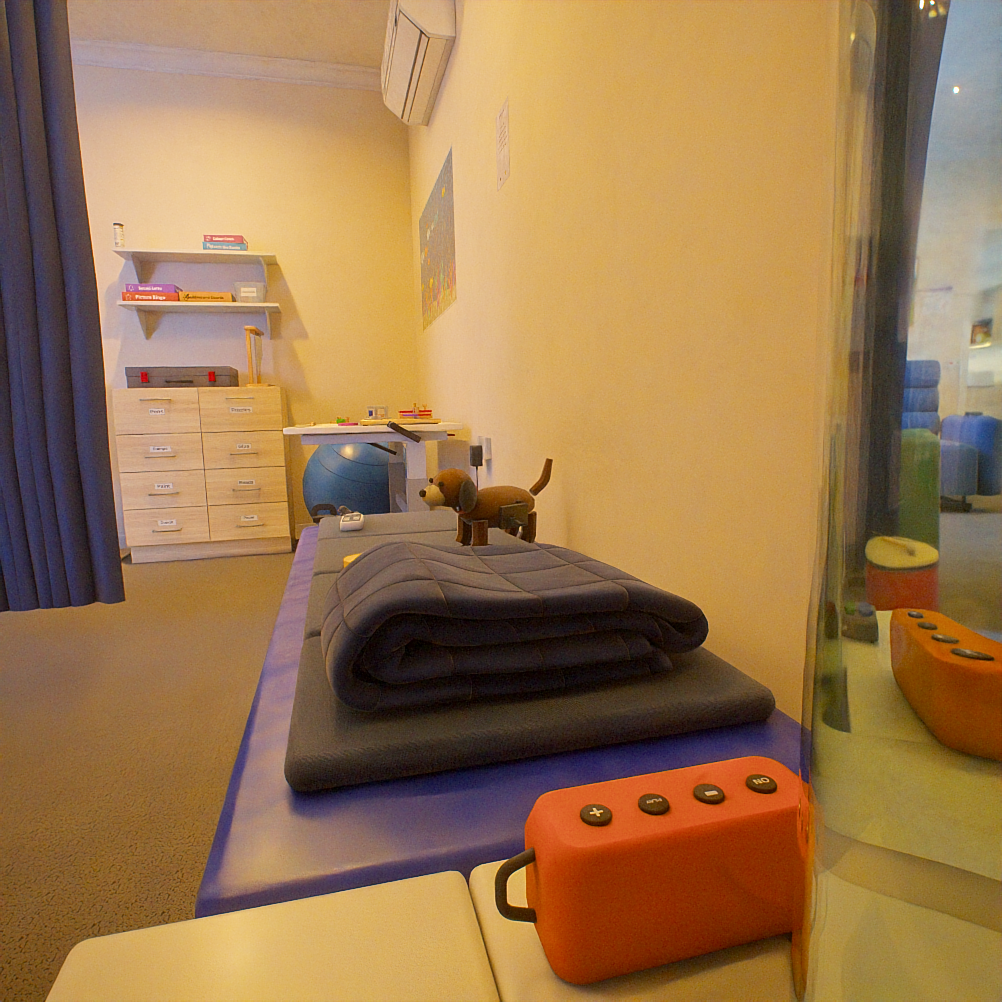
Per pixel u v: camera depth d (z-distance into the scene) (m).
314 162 3.798
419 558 0.821
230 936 0.441
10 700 1.776
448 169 2.722
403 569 0.757
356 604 0.703
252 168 3.721
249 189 3.731
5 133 1.889
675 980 0.400
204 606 2.630
